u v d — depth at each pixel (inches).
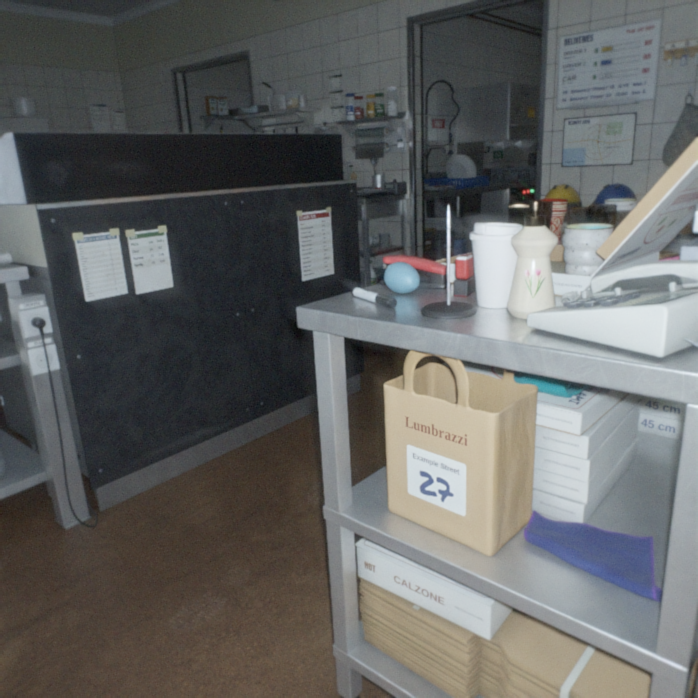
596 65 140.37
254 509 82.71
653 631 32.74
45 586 69.20
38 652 59.57
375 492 47.98
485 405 43.76
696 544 28.36
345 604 47.95
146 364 85.14
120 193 81.03
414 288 43.94
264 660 57.21
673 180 35.10
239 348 97.49
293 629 60.87
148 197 81.25
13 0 229.85
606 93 140.47
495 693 43.78
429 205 230.10
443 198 225.20
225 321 94.47
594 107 141.93
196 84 300.60
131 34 258.02
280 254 100.94
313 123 202.46
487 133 238.28
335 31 187.61
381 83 181.34
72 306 75.89
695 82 129.31
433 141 242.78
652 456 51.40
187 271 87.79
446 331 34.59
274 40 205.16
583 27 140.96
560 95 147.35
